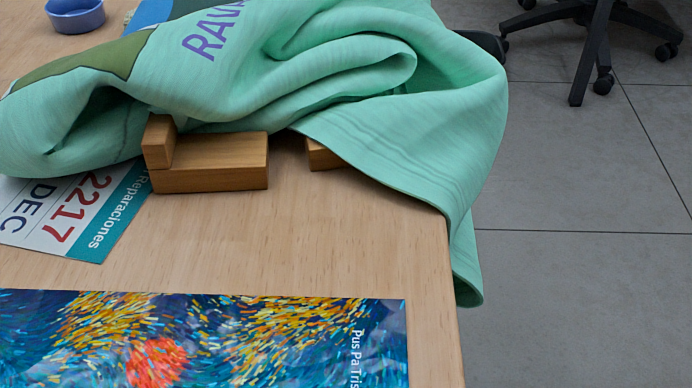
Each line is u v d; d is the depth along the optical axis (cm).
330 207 31.2
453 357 24.9
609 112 166.6
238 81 32.4
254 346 25.1
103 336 25.4
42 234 29.6
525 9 209.4
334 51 32.5
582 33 198.7
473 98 32.4
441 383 24.0
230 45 30.6
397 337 25.5
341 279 27.8
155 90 29.0
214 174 31.1
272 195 31.8
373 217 30.7
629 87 175.7
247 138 32.6
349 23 33.5
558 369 108.9
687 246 130.7
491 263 127.0
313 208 31.2
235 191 32.0
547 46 192.3
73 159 29.9
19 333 25.4
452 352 25.1
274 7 32.0
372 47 33.1
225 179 31.4
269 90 31.7
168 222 30.4
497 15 207.3
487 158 34.0
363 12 33.5
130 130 31.5
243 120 33.3
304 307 26.6
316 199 31.6
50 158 29.1
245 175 31.3
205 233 29.8
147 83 28.7
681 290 122.0
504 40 185.0
